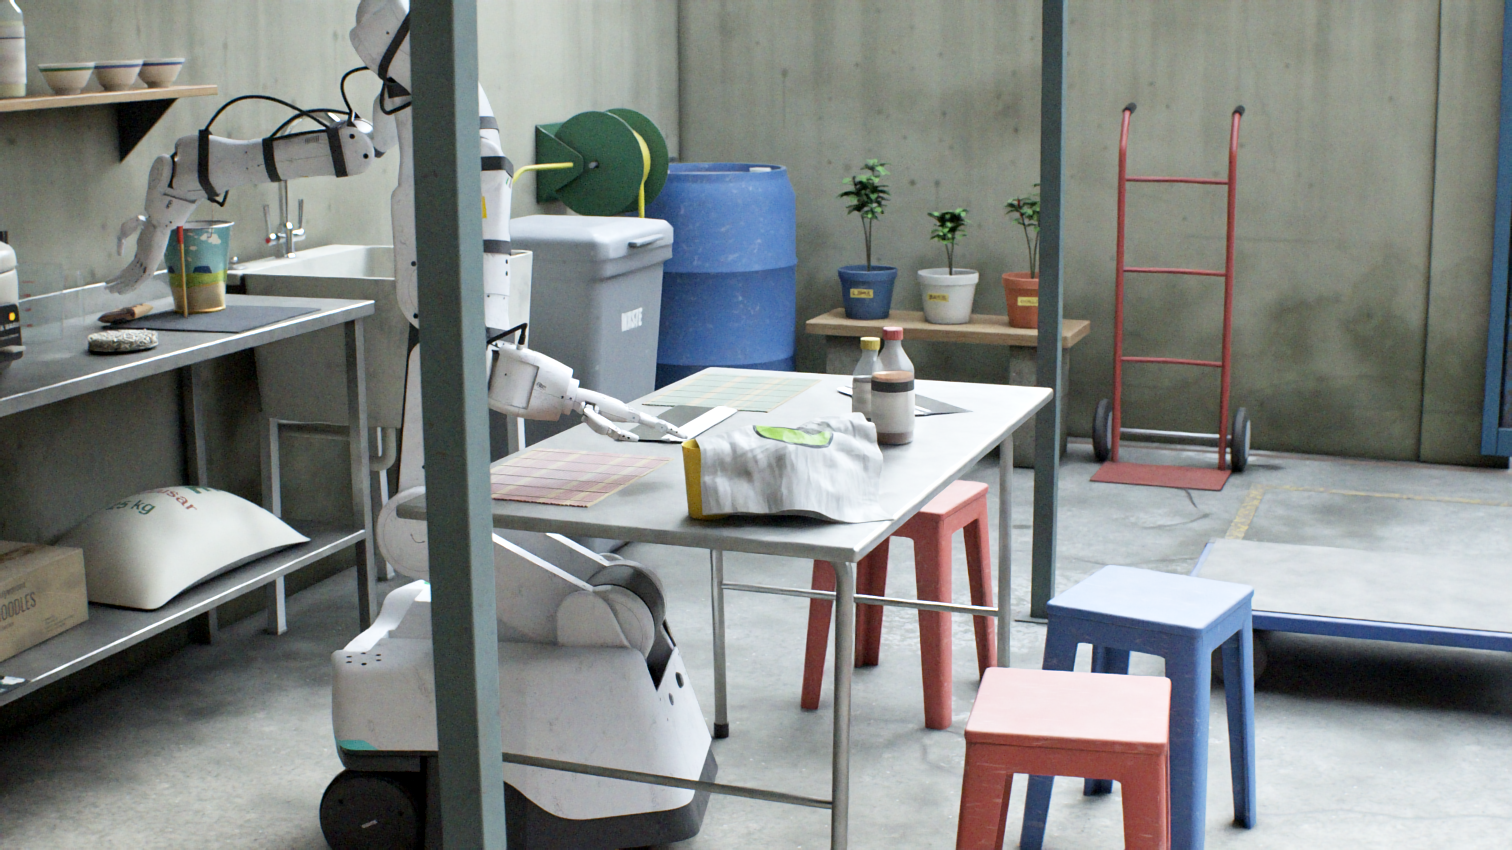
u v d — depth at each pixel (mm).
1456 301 6106
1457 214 6052
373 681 3151
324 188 4877
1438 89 6000
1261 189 6286
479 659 1947
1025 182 6569
